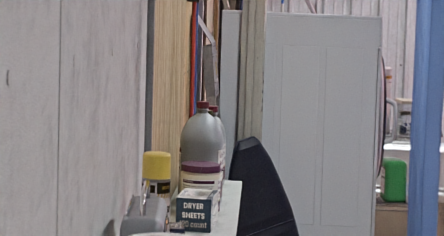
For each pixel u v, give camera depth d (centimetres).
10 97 117.3
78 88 161.1
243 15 456.5
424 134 404.1
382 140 468.6
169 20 318.8
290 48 459.6
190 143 326.4
